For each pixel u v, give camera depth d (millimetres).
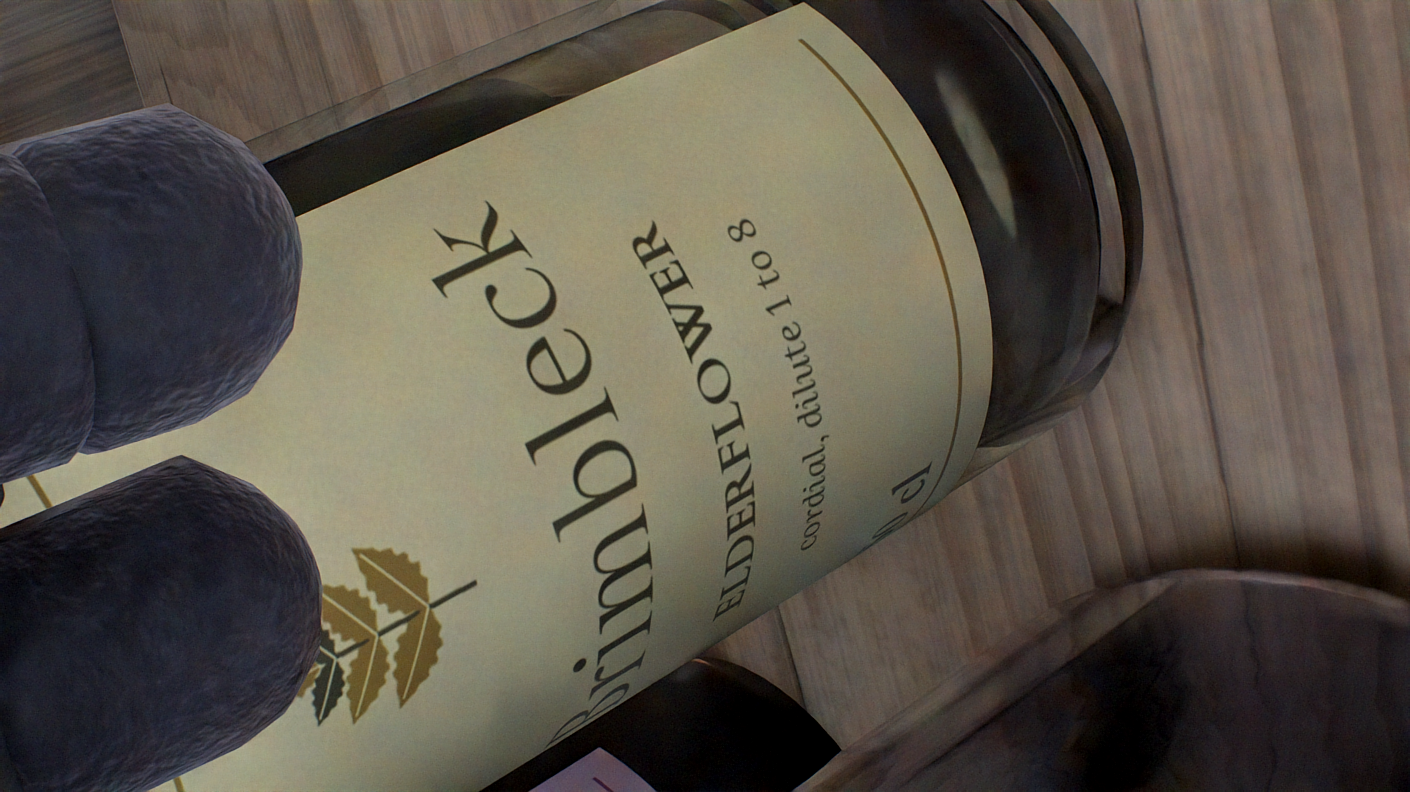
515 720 204
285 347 187
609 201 207
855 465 224
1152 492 268
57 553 109
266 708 115
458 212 201
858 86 226
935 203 226
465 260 198
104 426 98
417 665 191
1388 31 217
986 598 299
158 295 96
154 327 97
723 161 215
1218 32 233
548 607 200
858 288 219
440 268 197
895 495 234
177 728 110
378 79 356
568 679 207
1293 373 244
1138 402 264
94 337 95
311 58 368
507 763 211
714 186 213
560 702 208
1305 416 246
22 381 93
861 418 222
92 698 107
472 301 197
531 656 200
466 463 192
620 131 213
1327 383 241
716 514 211
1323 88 226
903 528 305
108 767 109
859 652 324
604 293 203
